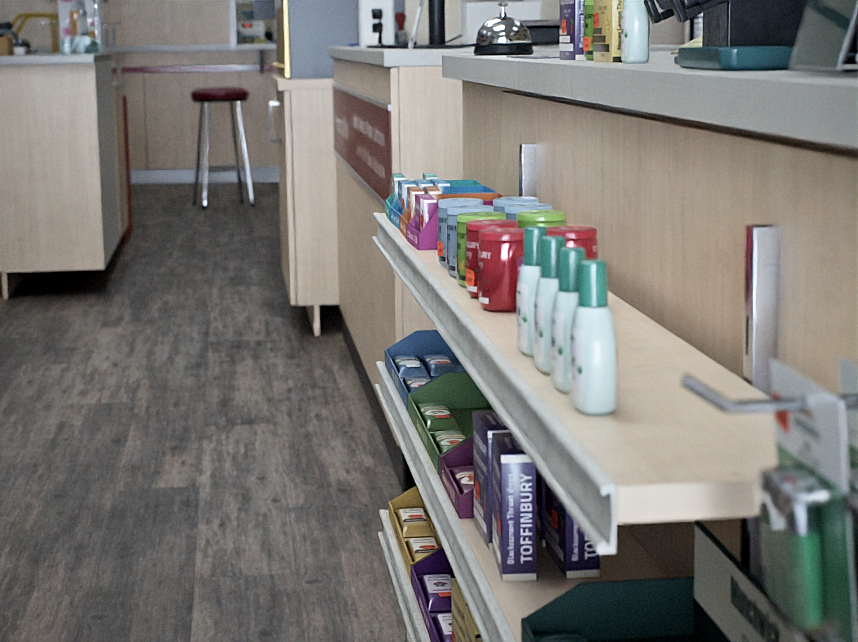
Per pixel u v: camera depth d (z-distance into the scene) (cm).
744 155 109.8
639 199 138.6
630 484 81.2
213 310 604.3
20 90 627.1
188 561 313.8
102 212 643.7
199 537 328.8
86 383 478.6
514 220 150.9
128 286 666.6
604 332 95.1
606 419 95.0
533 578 125.6
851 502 49.0
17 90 627.0
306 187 541.5
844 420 72.1
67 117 630.8
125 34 1120.8
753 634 99.6
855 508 49.0
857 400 67.6
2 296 645.4
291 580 301.8
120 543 325.7
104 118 670.8
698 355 113.4
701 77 113.3
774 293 103.8
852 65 132.5
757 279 103.6
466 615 147.6
